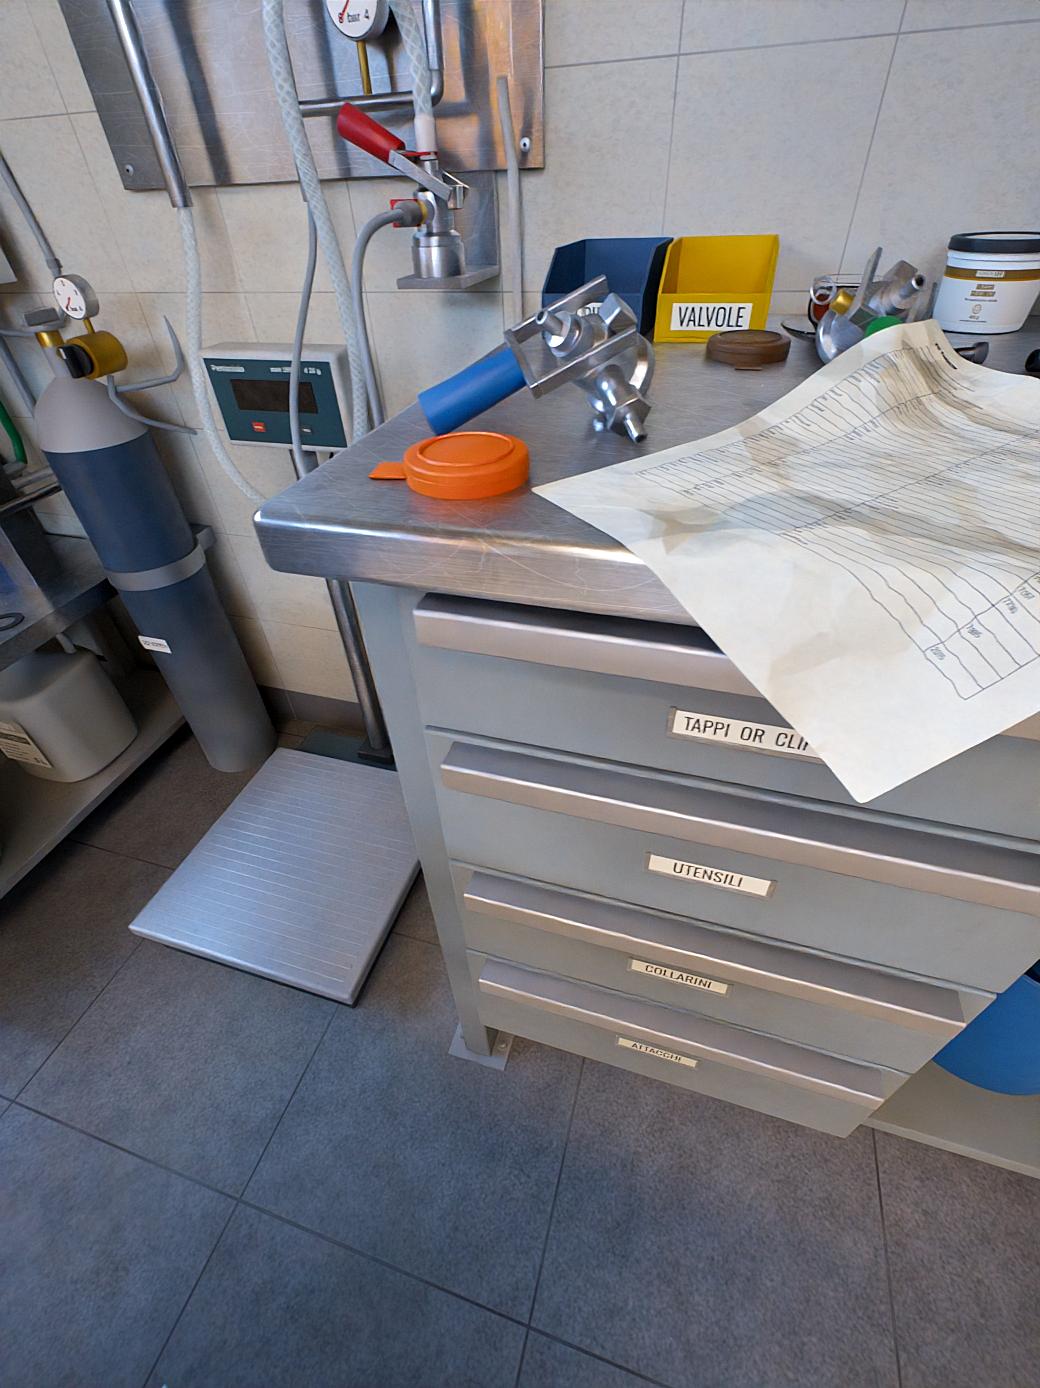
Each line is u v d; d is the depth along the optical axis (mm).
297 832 1145
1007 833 349
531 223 738
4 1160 848
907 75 578
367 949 965
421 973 1026
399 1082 903
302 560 342
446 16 637
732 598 270
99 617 1425
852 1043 545
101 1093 907
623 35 616
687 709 360
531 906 519
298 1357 694
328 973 938
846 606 261
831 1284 723
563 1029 718
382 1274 744
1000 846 356
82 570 1194
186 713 1295
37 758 1202
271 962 955
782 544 275
